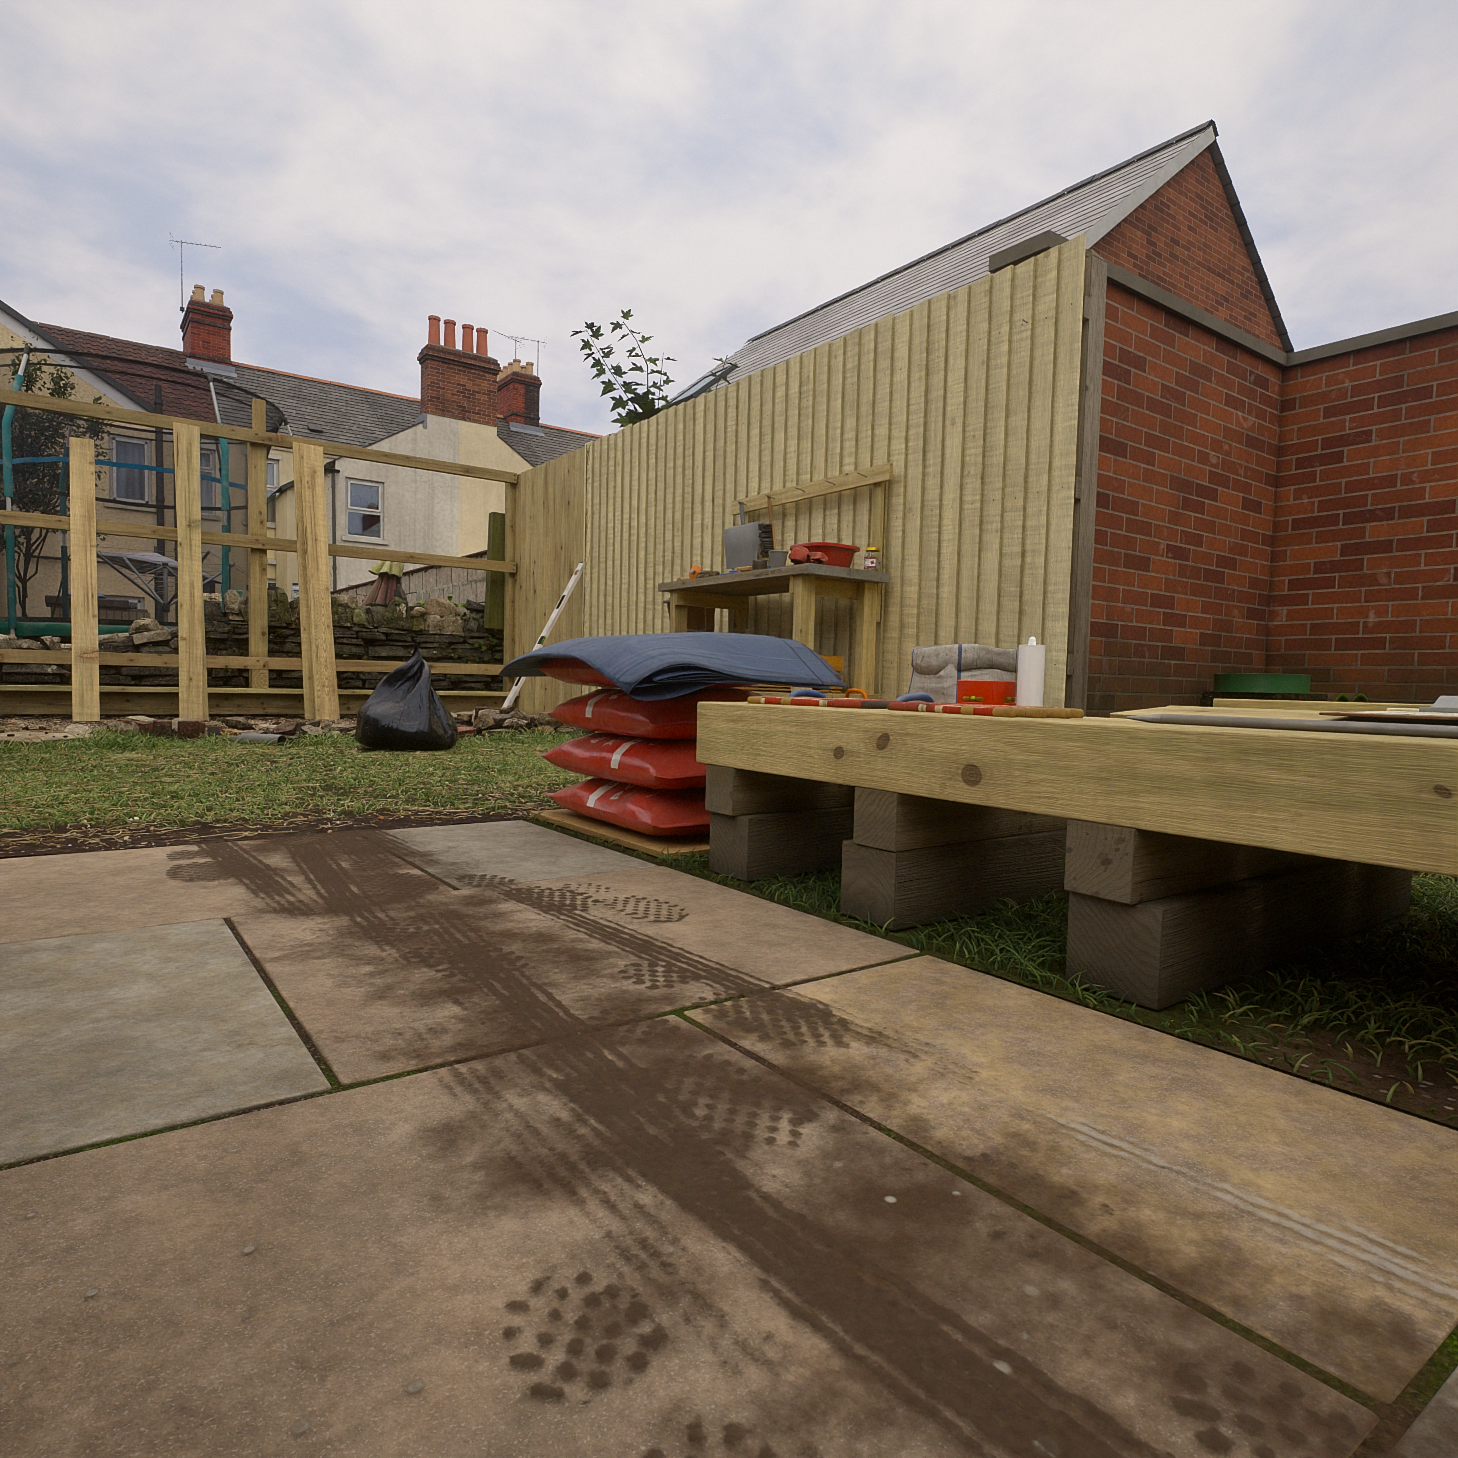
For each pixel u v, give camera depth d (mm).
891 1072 728
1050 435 3241
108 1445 362
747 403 4648
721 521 4844
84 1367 402
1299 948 1076
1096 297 3194
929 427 3696
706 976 946
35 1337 419
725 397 4807
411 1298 451
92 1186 542
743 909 1234
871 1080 713
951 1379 403
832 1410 388
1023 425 3326
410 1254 485
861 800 1180
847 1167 579
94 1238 492
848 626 4079
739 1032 804
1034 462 3301
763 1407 388
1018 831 1286
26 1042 743
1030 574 3321
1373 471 4267
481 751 3636
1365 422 4290
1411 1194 567
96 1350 412
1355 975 1012
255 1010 825
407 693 3673
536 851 1617
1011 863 1268
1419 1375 413
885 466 3791
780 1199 545
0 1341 416
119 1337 420
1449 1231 529
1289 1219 537
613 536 5799
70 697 5483
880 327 3906
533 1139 609
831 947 1065
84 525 5444
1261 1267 492
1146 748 870
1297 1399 400
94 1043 745
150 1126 613
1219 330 4132
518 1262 481
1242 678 3925
